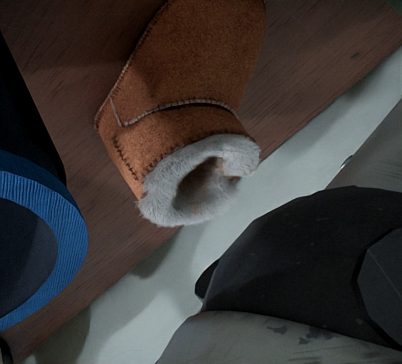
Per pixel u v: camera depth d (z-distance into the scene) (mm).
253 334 52
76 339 568
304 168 442
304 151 445
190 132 282
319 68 376
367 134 415
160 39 295
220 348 52
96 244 452
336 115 433
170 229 473
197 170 330
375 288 52
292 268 55
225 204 319
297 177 445
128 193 413
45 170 150
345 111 429
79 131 345
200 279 126
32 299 186
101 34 294
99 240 449
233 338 52
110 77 319
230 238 474
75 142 351
